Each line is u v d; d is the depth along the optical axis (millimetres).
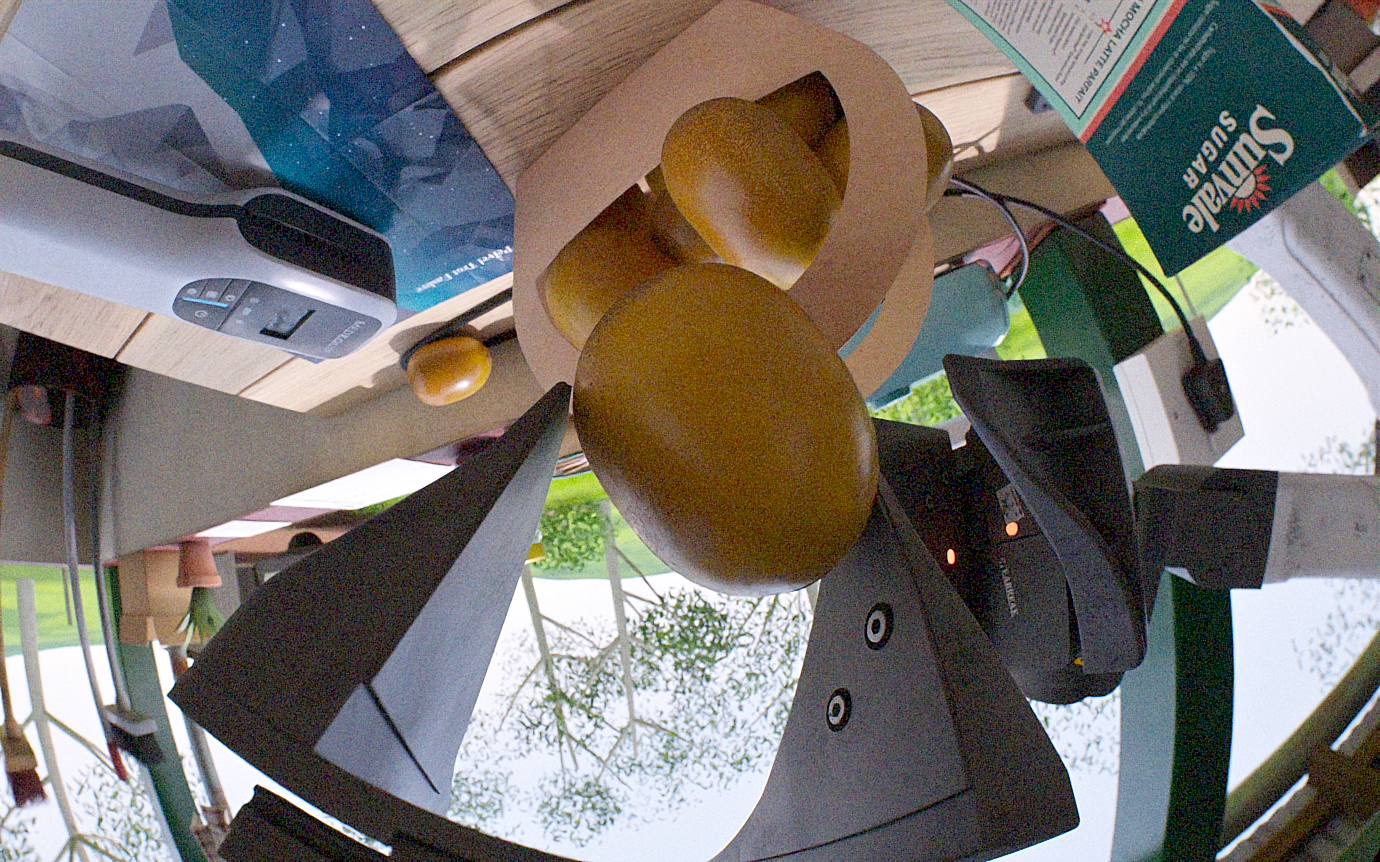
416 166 199
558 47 157
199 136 138
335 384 394
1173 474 90
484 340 393
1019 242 253
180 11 88
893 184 97
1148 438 168
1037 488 76
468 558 60
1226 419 100
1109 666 54
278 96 138
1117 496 70
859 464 63
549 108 188
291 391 381
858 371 200
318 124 159
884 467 124
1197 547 62
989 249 278
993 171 271
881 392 317
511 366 405
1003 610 106
